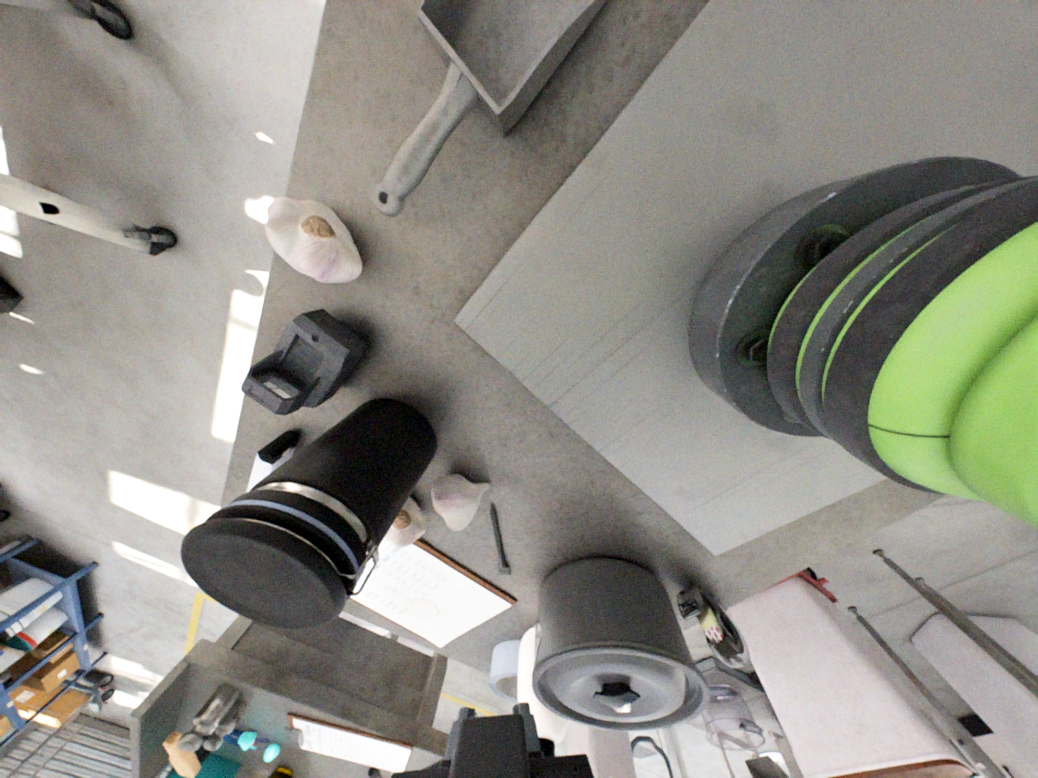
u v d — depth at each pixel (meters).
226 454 1.589
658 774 2.936
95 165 1.032
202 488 1.733
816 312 0.147
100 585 2.389
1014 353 0.089
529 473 0.343
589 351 0.254
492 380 0.296
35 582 2.100
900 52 0.163
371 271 0.261
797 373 0.160
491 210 0.232
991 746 1.825
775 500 0.301
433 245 0.247
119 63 0.901
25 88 0.954
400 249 0.251
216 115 0.933
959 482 0.118
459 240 0.243
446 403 0.313
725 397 0.217
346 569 0.186
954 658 1.483
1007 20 0.154
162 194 1.051
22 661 2.518
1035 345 0.086
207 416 1.485
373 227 0.246
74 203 0.883
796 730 1.065
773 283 0.178
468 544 0.408
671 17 0.178
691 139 0.187
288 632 0.745
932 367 0.105
